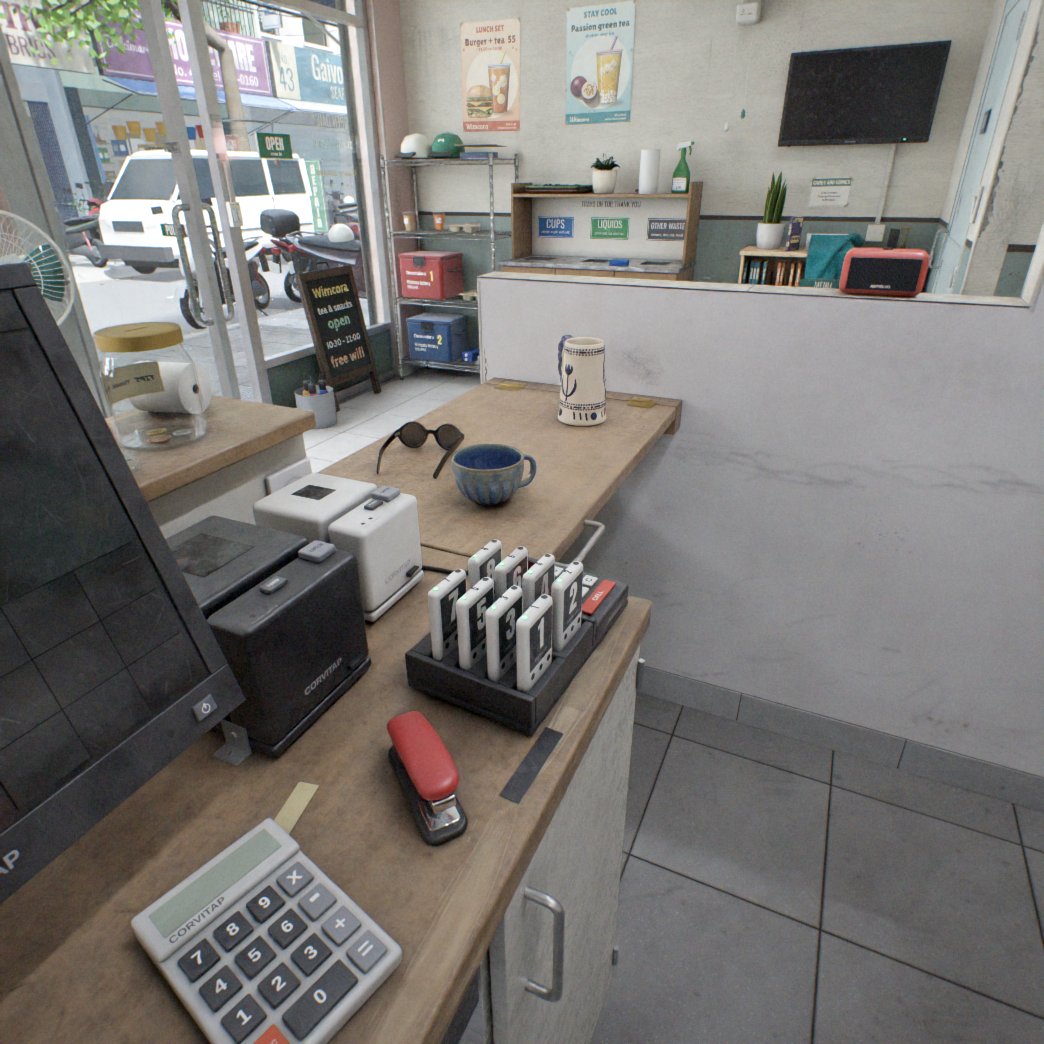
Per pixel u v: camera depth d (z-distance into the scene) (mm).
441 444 1304
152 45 2201
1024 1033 1208
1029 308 1242
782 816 1613
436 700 682
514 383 1716
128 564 442
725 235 4124
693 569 1761
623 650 752
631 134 4120
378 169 4572
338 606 650
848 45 3518
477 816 559
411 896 497
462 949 463
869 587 1581
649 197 3941
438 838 532
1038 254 1257
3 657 378
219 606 589
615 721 819
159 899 475
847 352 1399
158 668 452
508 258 4777
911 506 1469
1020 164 2219
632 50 3936
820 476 1525
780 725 1835
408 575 838
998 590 1463
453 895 498
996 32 2930
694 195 3917
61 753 398
